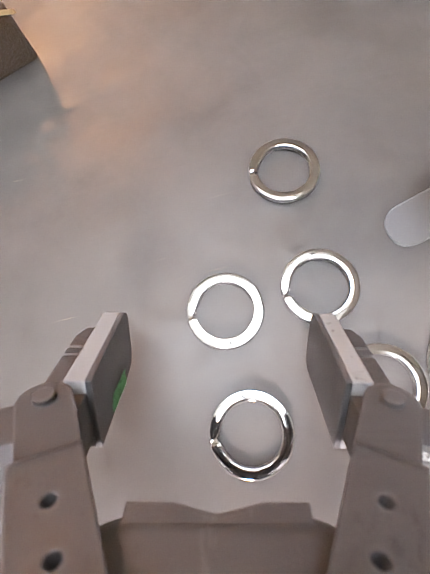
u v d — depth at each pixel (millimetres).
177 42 184
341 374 93
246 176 160
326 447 129
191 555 54
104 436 100
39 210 165
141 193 163
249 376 138
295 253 149
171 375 140
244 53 178
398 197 151
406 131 159
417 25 173
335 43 175
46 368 145
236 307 145
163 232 157
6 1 202
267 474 125
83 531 51
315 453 129
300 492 126
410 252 145
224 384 138
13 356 148
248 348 140
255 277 148
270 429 132
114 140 171
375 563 50
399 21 175
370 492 57
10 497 55
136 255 155
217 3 188
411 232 147
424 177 153
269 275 147
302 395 134
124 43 186
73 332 148
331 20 179
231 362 140
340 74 170
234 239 153
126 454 134
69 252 158
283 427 129
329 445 129
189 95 174
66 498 55
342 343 104
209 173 162
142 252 155
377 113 163
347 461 127
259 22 182
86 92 180
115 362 110
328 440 129
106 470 133
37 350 148
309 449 129
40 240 161
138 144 169
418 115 161
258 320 140
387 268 144
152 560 53
